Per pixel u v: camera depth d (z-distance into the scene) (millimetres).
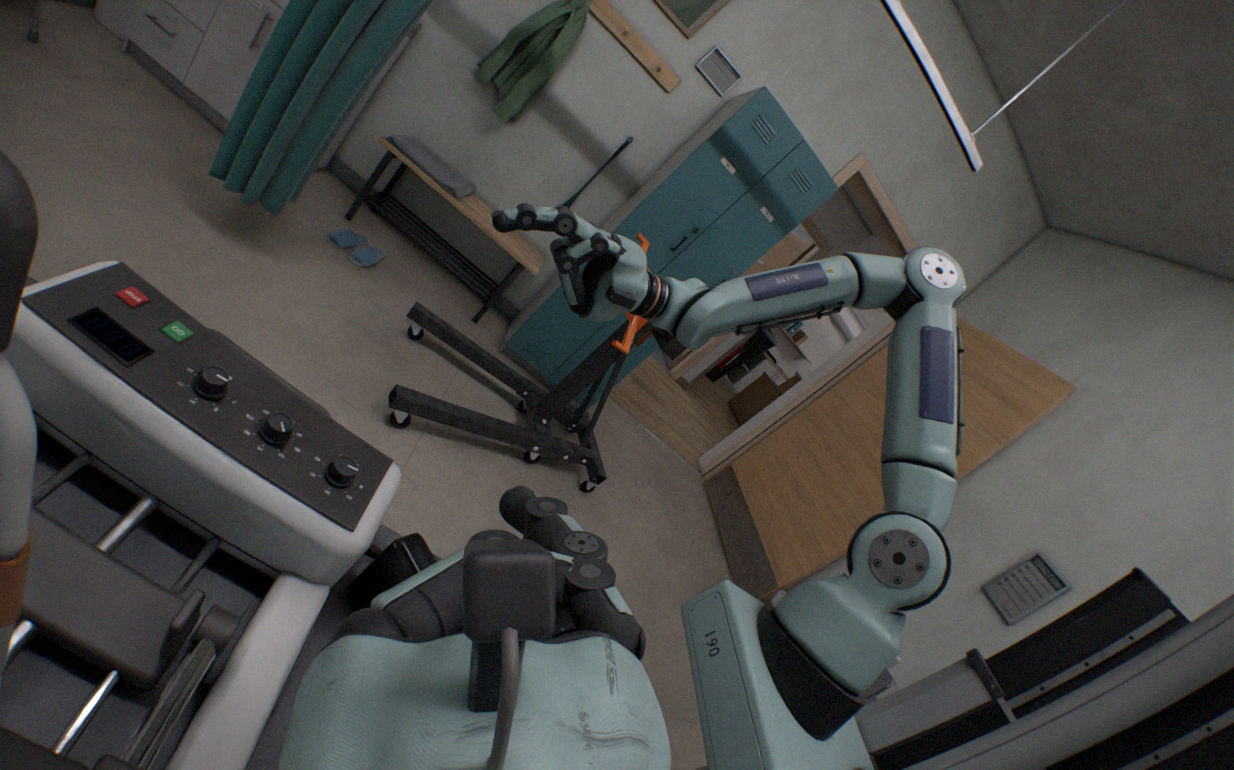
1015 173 2167
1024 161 2124
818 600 464
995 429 1853
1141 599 359
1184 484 1188
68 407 226
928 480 462
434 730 88
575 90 2011
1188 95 1036
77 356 216
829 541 2232
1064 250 2148
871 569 449
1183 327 1425
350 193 2166
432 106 2019
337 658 104
